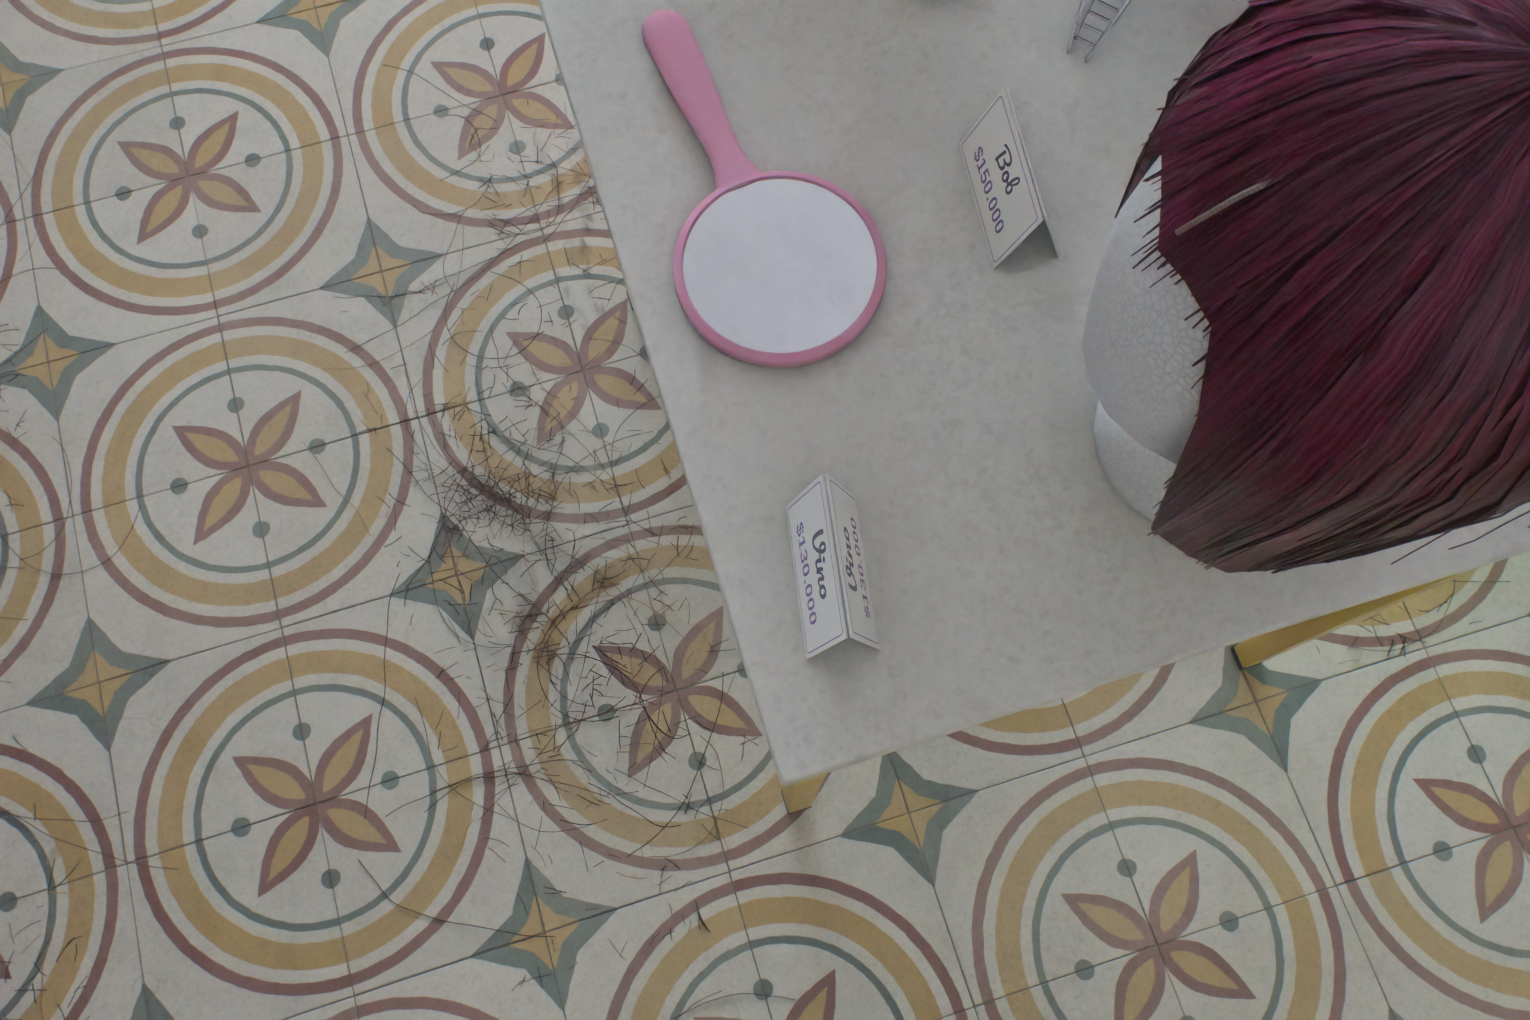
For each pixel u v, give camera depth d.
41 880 1.314
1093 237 0.682
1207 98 0.419
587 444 1.453
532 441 1.455
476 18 1.626
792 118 0.705
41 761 1.349
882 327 0.667
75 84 1.597
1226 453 0.445
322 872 1.314
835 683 0.611
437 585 1.405
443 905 1.305
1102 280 0.484
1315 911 1.301
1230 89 0.417
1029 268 0.677
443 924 1.299
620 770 1.344
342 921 1.300
